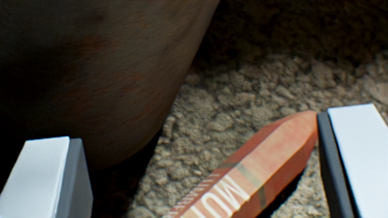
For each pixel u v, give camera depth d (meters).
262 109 0.342
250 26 0.363
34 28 0.244
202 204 0.297
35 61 0.256
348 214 0.124
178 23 0.251
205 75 0.346
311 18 0.371
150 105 0.289
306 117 0.326
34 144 0.150
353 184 0.127
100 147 0.298
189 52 0.278
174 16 0.246
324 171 0.143
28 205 0.134
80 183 0.145
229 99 0.342
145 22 0.242
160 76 0.275
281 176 0.313
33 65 0.258
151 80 0.273
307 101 0.348
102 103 0.273
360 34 0.371
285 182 0.316
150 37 0.250
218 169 0.313
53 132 0.285
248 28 0.362
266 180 0.306
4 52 0.259
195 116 0.336
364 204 0.123
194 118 0.335
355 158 0.133
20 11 0.241
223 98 0.342
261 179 0.306
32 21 0.242
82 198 0.145
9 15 0.245
